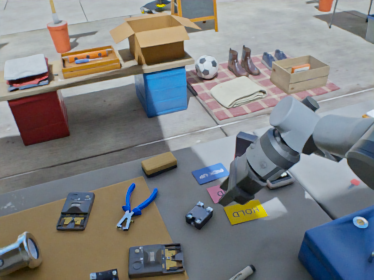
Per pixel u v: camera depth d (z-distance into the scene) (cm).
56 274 73.0
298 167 98.3
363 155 34.3
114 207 88.7
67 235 81.7
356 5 488.7
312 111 59.9
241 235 79.7
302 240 70.4
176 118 257.4
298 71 269.4
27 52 386.9
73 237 81.2
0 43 418.2
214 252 76.2
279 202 87.6
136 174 98.9
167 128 246.9
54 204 90.3
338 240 66.3
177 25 243.9
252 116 255.2
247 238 78.9
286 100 60.3
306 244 69.0
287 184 92.9
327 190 90.3
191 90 293.2
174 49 239.9
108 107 275.3
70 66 232.5
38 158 224.4
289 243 77.2
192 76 313.1
